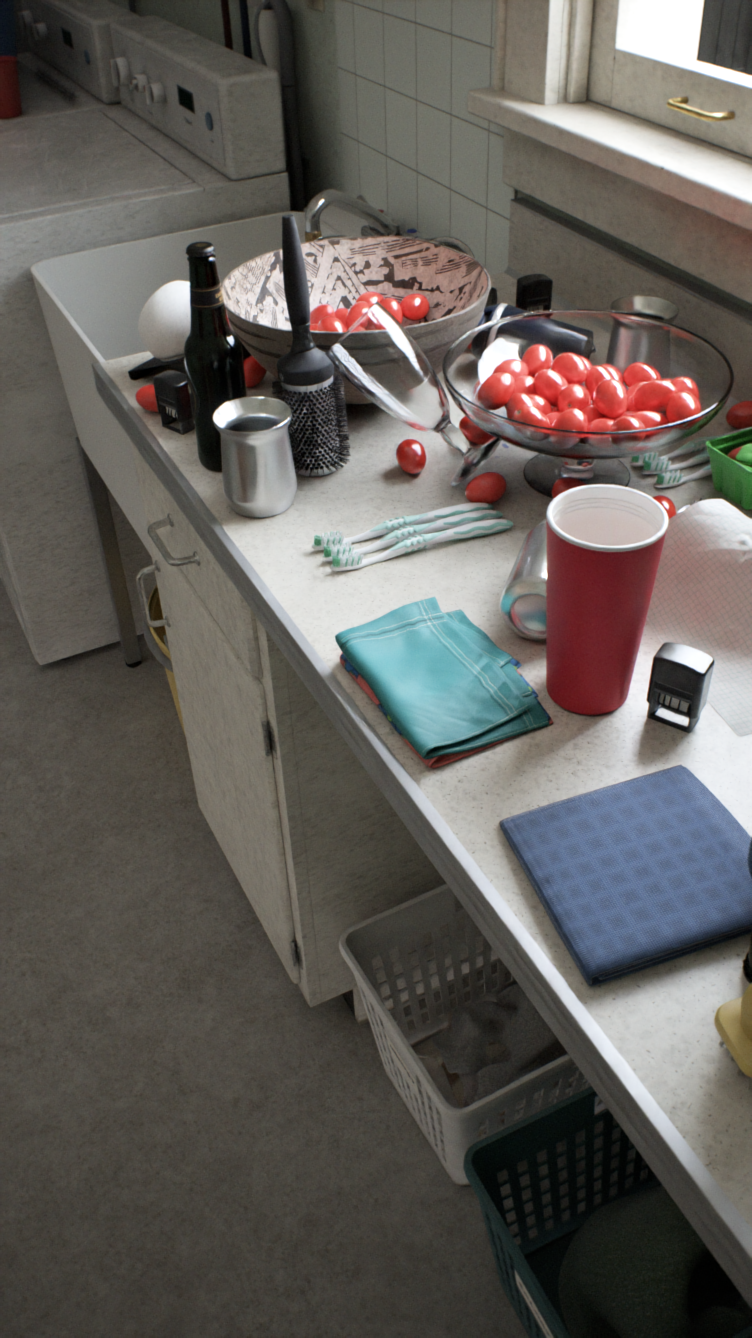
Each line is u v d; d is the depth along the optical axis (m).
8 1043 1.717
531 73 1.429
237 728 1.421
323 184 2.150
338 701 0.916
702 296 1.276
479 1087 1.585
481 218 1.673
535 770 0.847
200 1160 1.565
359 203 1.753
